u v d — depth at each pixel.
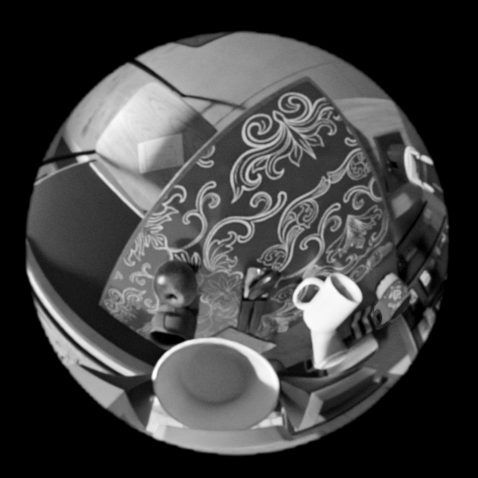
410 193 0.279
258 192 0.222
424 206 0.832
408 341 0.524
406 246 1.015
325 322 0.257
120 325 0.436
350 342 1.175
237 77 0.603
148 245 0.256
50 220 0.332
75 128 0.551
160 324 0.230
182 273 0.226
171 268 0.226
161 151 0.430
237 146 0.192
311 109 0.162
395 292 0.257
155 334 0.293
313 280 0.279
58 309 0.220
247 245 0.260
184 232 0.247
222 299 0.315
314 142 0.187
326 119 0.167
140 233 0.245
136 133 0.389
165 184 0.483
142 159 0.435
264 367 0.094
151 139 0.408
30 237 0.192
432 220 0.809
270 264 0.278
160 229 0.243
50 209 0.340
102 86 0.410
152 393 0.064
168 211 0.230
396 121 0.176
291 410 0.056
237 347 0.097
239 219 0.240
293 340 0.418
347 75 0.465
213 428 0.058
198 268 0.278
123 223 0.745
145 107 0.345
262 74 0.587
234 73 0.585
